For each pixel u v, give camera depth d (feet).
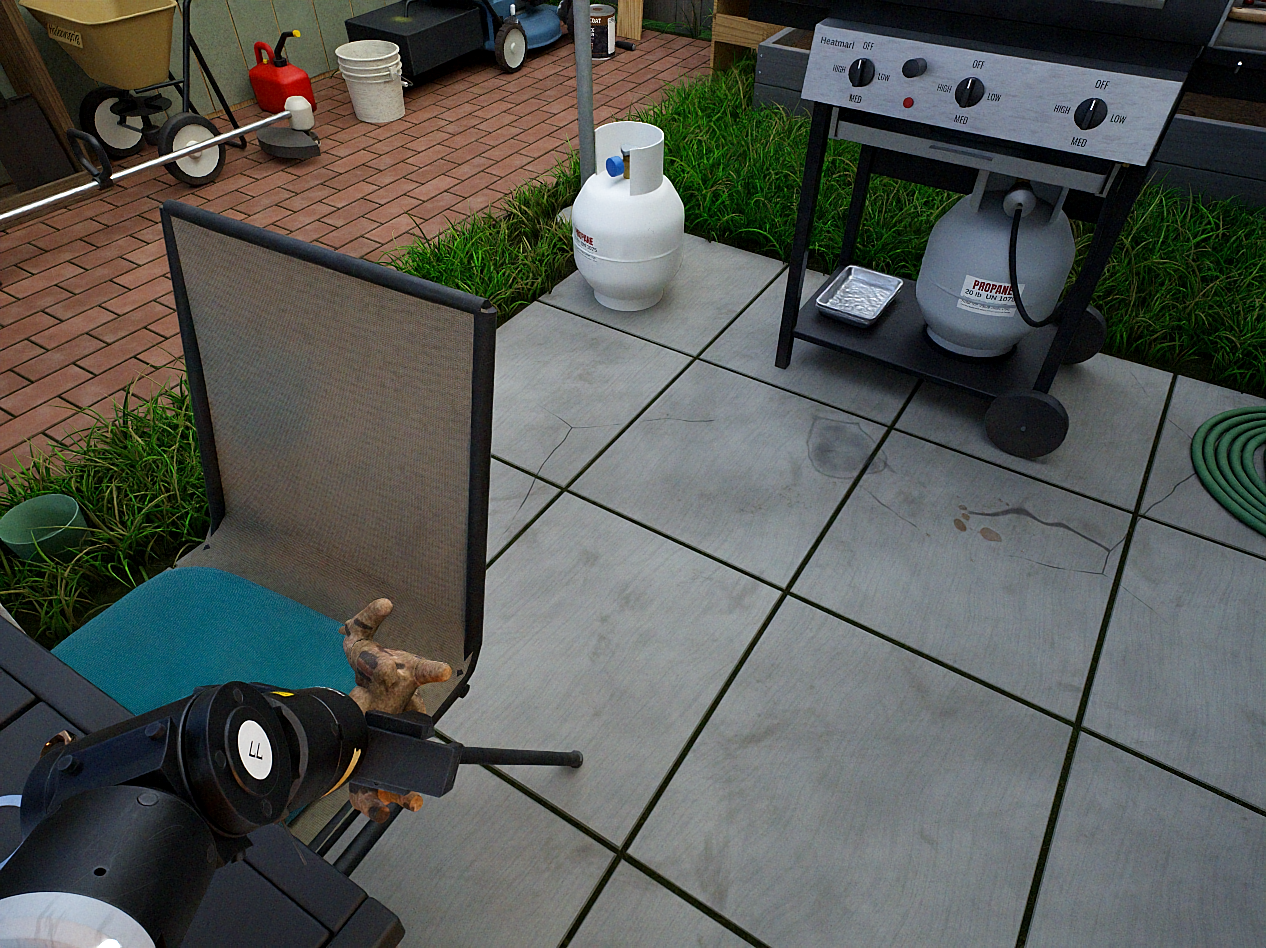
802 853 4.155
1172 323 7.407
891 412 6.697
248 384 3.318
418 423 2.963
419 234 8.831
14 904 0.771
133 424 6.049
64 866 0.814
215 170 9.634
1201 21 4.303
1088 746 4.592
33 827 0.984
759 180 9.146
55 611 4.930
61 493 5.703
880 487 6.066
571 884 4.037
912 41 4.907
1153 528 5.785
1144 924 3.947
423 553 3.262
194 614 3.270
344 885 1.765
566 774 4.440
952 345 6.522
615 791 4.374
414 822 4.253
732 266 8.390
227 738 1.030
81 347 7.268
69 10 9.050
